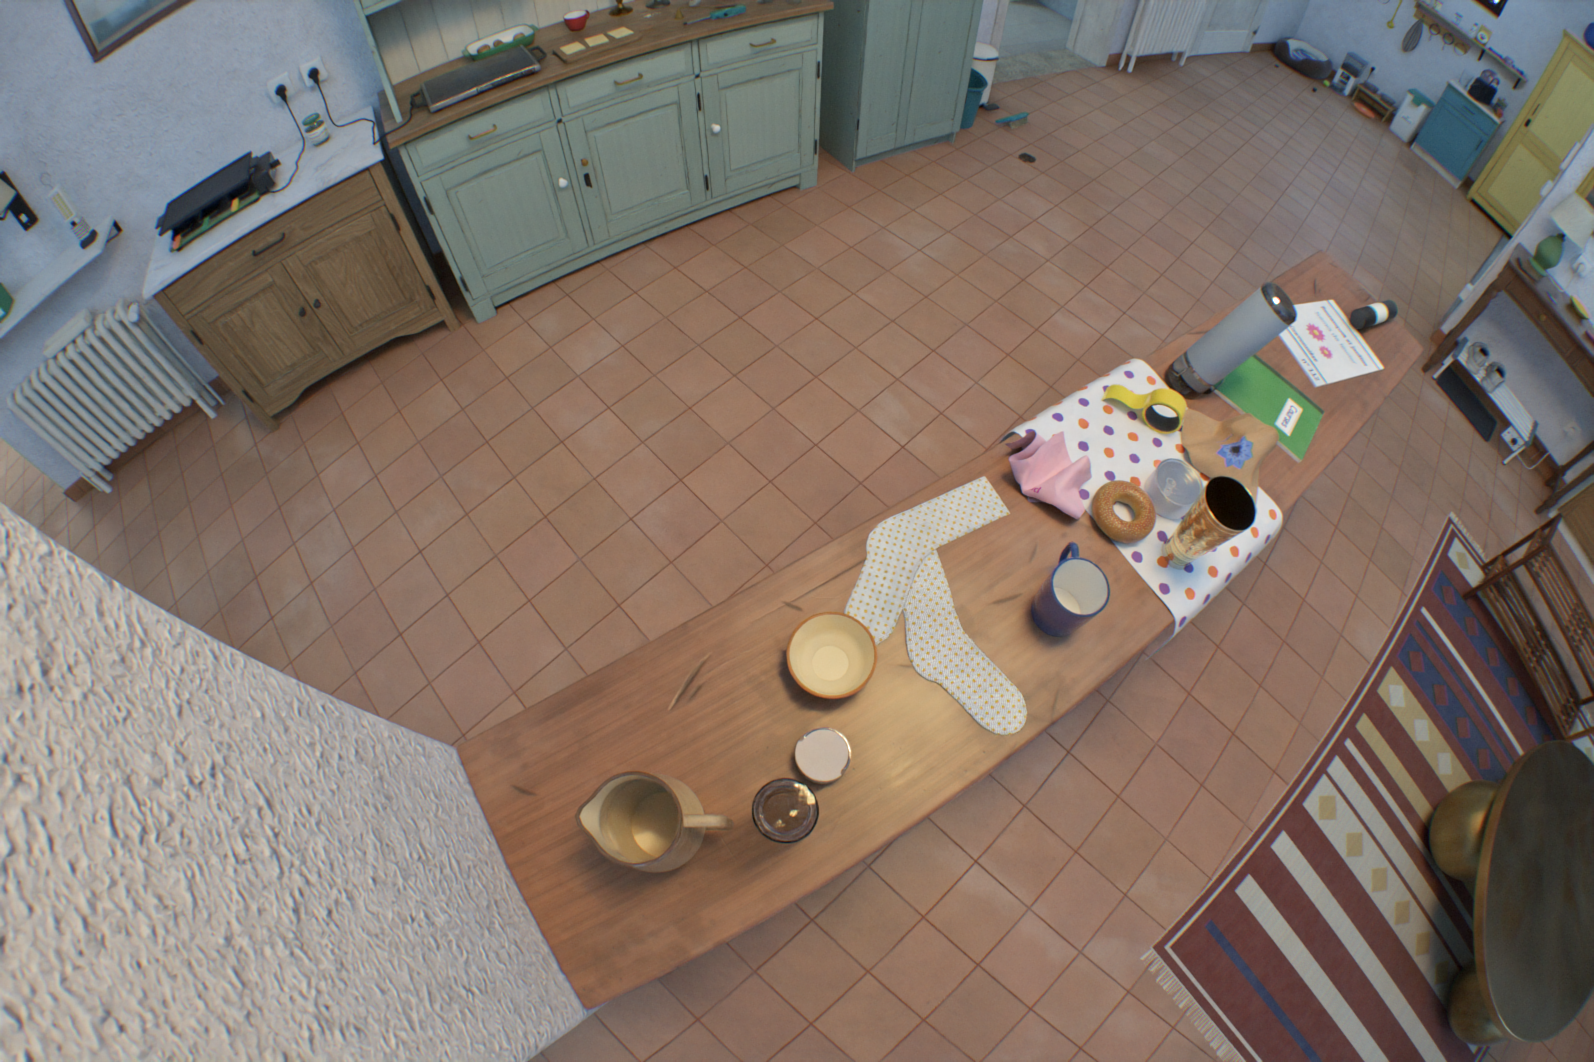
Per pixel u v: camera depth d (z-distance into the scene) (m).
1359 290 1.302
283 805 0.369
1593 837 1.047
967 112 3.114
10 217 1.107
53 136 1.081
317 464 2.118
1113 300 2.598
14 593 0.190
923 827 1.623
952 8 2.405
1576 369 1.718
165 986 0.170
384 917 0.407
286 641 1.783
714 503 2.081
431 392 2.282
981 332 2.467
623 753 0.786
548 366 2.343
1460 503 2.162
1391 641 1.856
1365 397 1.122
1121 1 3.379
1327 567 2.008
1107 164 3.144
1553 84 2.444
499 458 2.147
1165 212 2.961
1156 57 4.012
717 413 2.249
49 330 1.483
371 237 1.913
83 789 0.190
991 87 3.506
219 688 0.363
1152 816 1.621
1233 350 0.973
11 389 1.459
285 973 0.263
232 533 1.962
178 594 1.825
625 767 0.777
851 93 2.626
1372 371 1.157
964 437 2.226
